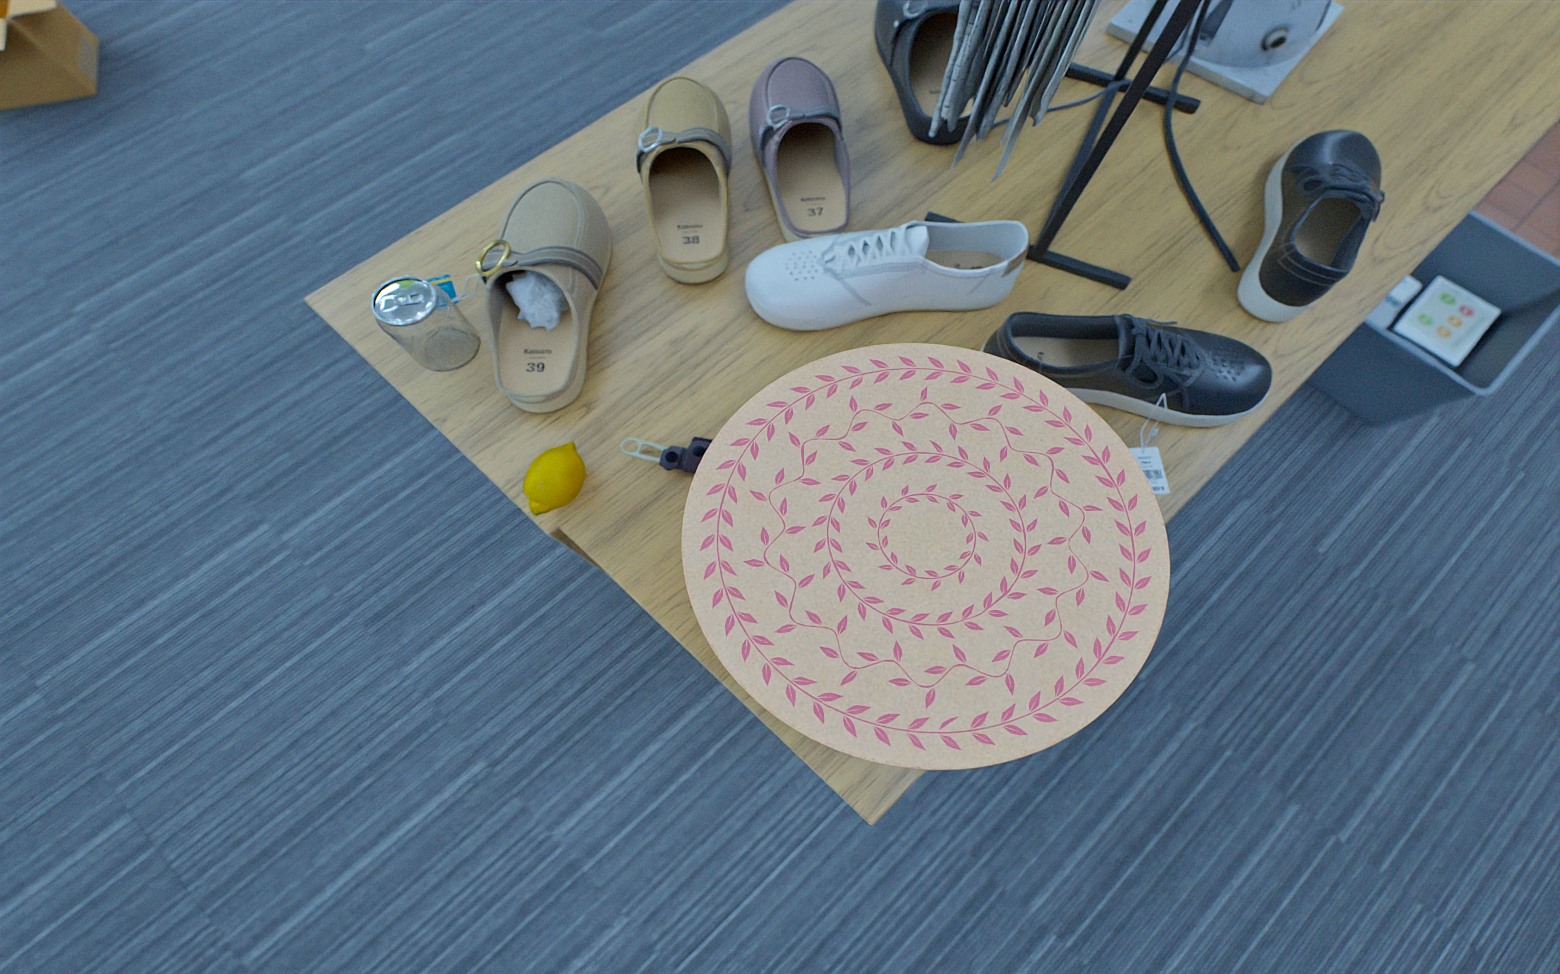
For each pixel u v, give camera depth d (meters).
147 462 1.472
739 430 0.433
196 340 1.574
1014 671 0.392
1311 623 1.406
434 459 1.488
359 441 1.498
